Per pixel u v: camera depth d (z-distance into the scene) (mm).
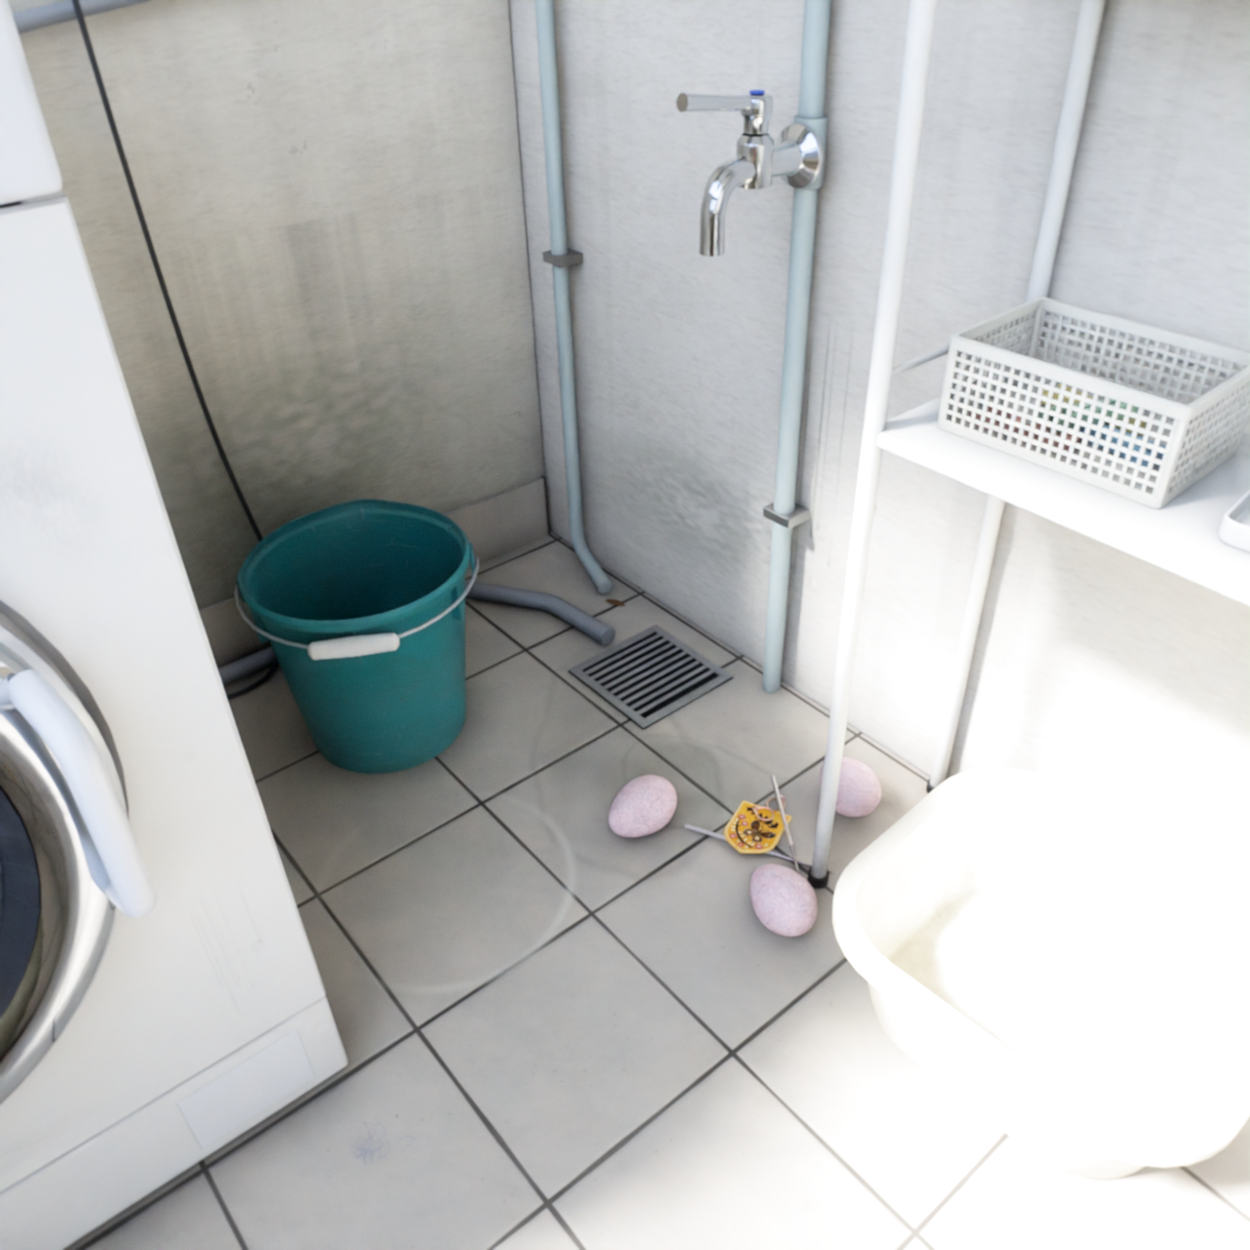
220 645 1329
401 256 1260
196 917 695
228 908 710
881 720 1195
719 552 1310
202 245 1104
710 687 1297
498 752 1216
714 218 883
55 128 968
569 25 1140
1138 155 731
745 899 1032
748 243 1063
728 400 1183
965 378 748
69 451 510
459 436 1436
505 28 1212
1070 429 674
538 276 1381
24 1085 663
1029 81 771
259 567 1147
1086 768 988
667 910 1023
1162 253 746
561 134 1226
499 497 1520
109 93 984
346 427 1316
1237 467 694
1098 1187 790
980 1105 833
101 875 578
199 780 648
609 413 1378
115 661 576
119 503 538
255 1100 818
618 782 1171
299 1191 806
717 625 1377
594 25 1109
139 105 1005
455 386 1395
